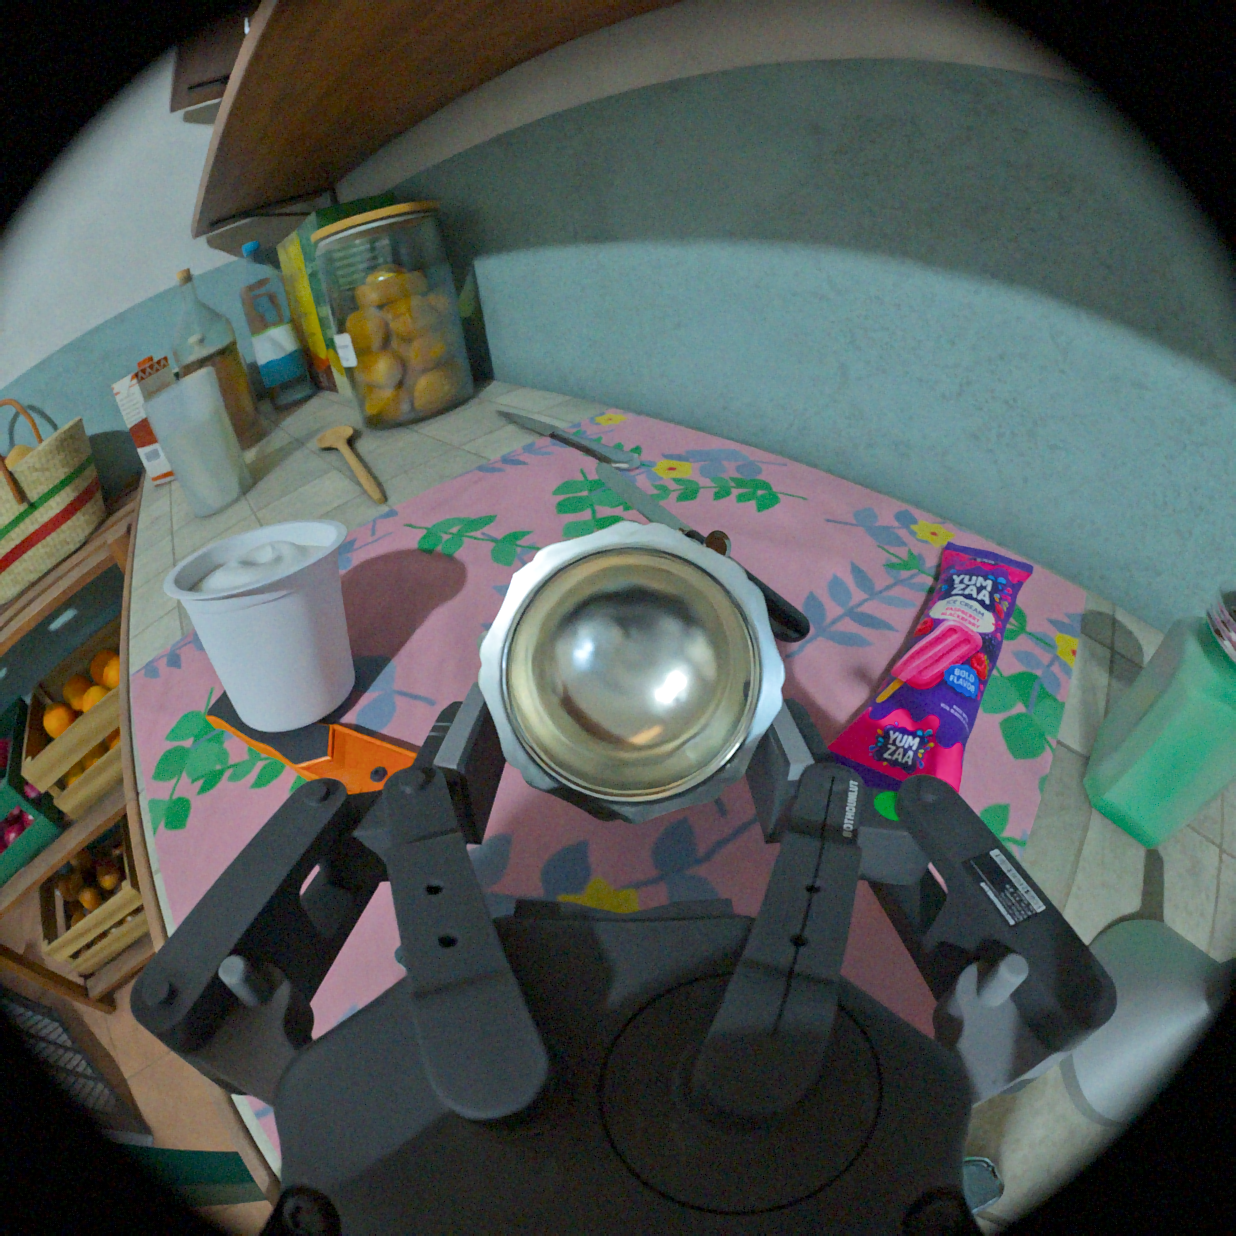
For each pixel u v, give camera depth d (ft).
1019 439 0.840
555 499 1.237
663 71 0.817
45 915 1.952
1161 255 0.387
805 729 0.365
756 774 0.373
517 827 0.630
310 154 1.369
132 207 1.519
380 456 1.616
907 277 0.825
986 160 0.537
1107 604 0.807
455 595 0.995
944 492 1.050
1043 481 0.841
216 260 2.171
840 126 0.686
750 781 0.390
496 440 1.576
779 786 0.315
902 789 0.271
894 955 0.451
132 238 1.646
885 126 0.625
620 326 1.488
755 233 1.004
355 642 0.919
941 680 0.605
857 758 0.599
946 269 0.752
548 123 1.126
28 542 1.524
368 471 1.532
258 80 0.577
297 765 0.673
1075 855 0.474
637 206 1.163
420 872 0.207
